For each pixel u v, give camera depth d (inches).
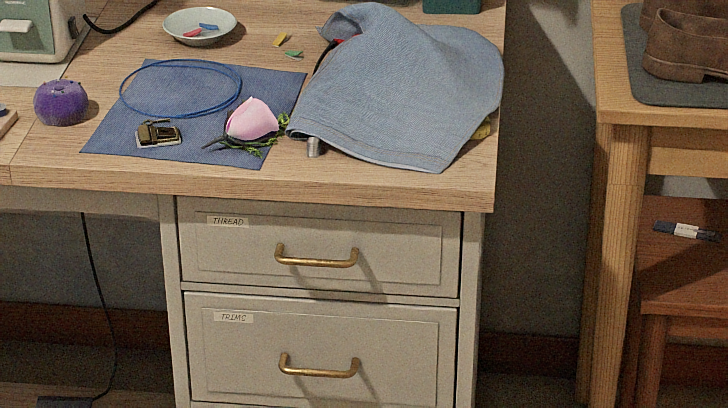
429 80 71.69
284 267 70.35
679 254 83.19
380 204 66.69
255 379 74.21
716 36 74.22
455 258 69.16
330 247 69.47
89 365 102.27
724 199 88.17
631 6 80.90
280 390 74.43
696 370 99.58
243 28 79.80
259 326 72.40
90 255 87.95
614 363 80.86
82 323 102.90
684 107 71.48
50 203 70.22
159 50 77.53
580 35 87.89
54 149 68.76
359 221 68.53
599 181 89.39
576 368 100.53
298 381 73.99
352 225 68.68
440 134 68.61
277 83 74.30
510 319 99.50
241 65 76.08
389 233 68.70
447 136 68.49
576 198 93.92
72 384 100.51
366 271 69.99
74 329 103.26
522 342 99.83
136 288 101.37
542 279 97.50
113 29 79.05
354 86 70.86
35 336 103.96
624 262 77.17
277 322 72.15
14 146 68.99
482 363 101.13
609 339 80.00
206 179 66.94
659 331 80.99
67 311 102.47
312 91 71.03
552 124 91.27
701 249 83.62
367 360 72.83
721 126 71.19
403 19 73.33
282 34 78.33
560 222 95.00
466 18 80.93
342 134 68.56
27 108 72.13
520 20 87.78
